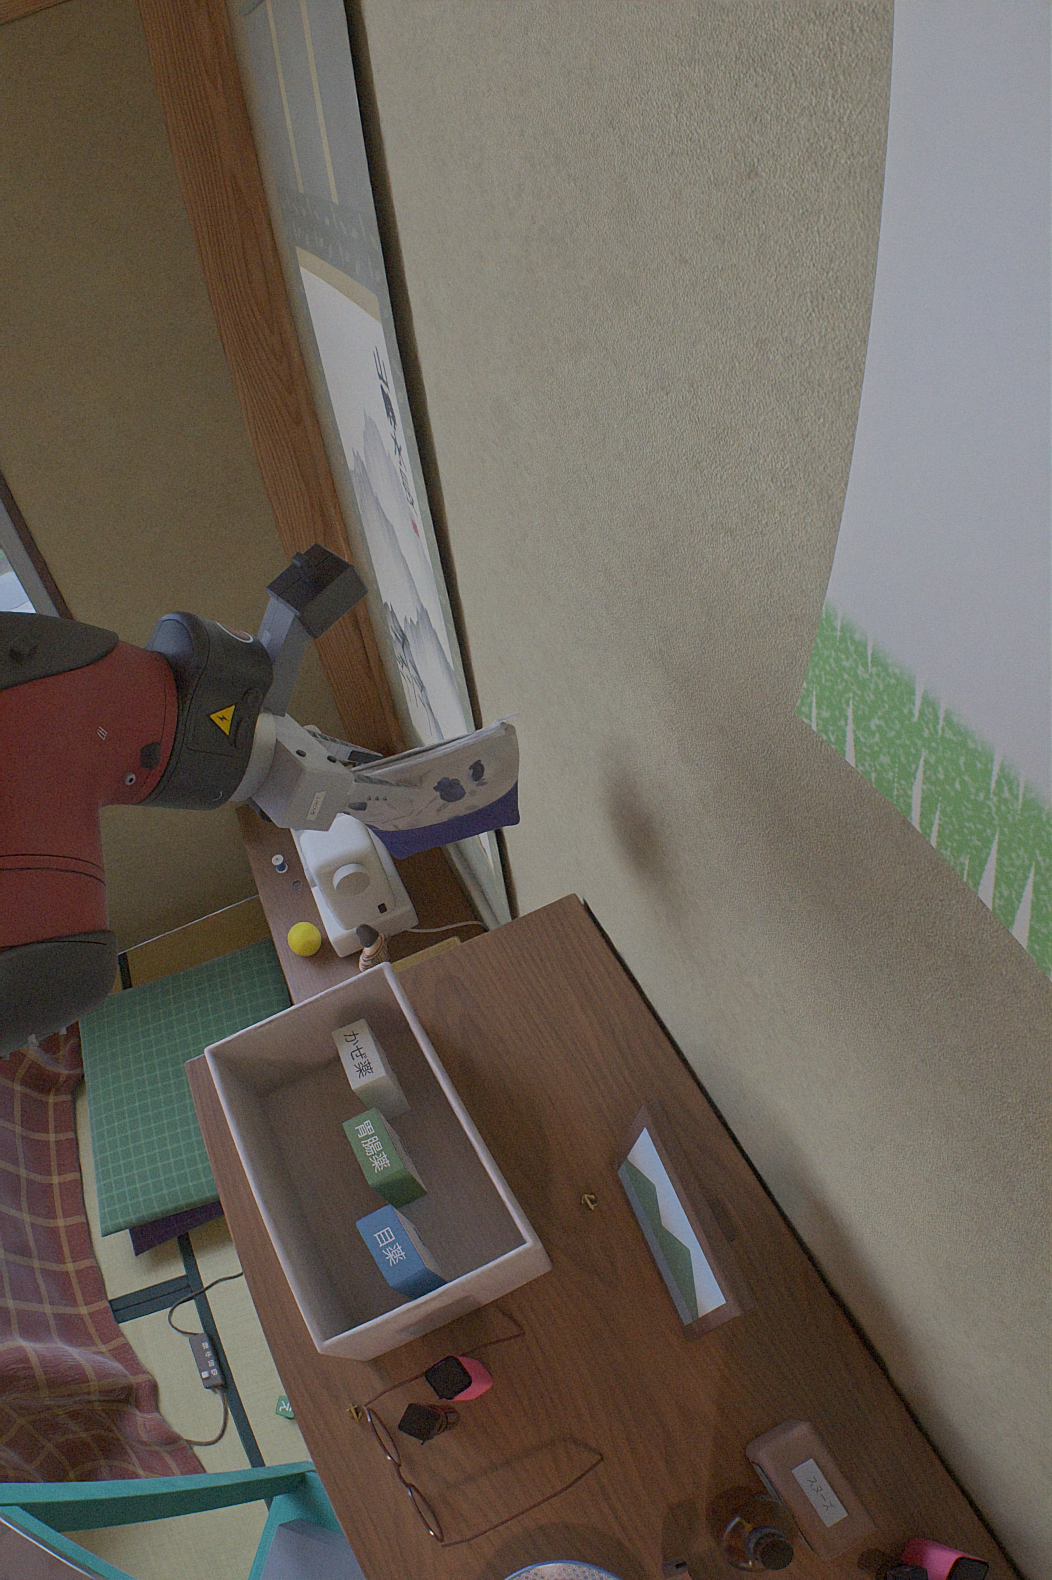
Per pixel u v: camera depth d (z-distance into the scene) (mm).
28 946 281
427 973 762
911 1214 386
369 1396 510
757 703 360
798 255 217
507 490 552
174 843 1824
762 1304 537
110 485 1237
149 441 1221
